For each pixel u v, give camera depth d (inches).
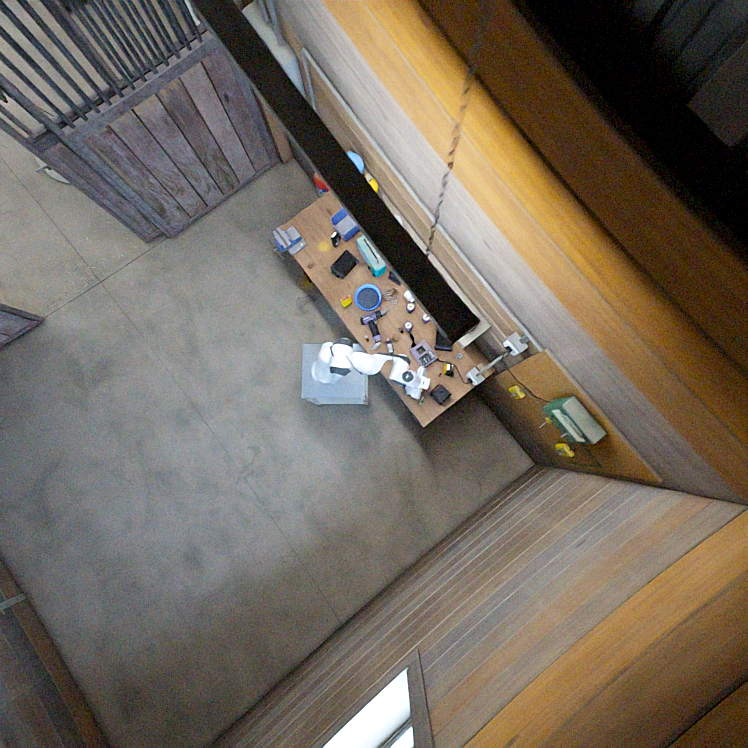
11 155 164.89
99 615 145.25
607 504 91.12
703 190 50.75
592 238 55.04
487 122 58.28
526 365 95.84
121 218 144.14
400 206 102.09
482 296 94.01
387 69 71.34
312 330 155.30
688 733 45.42
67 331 156.90
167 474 150.09
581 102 45.08
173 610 144.81
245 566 145.85
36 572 147.33
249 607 144.31
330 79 92.65
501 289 84.29
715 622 53.07
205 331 156.02
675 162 51.28
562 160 51.36
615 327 62.41
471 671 74.43
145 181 135.11
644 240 48.86
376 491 147.84
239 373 153.89
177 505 148.75
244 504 148.28
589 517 91.24
